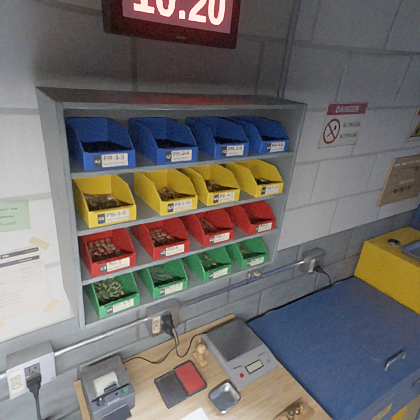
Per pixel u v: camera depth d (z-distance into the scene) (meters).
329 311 1.592
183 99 0.788
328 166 1.415
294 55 1.073
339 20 1.119
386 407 1.366
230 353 1.186
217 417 1.034
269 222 1.038
